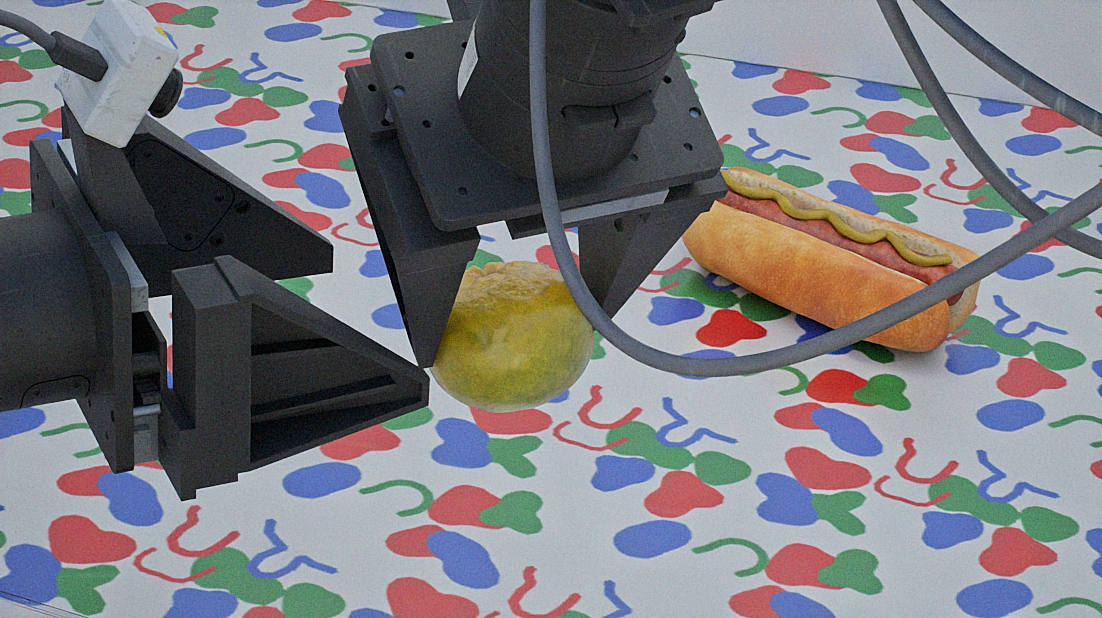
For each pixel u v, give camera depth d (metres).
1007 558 1.044
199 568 1.000
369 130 0.814
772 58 1.448
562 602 0.997
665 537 1.040
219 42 1.429
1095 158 1.377
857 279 1.163
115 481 1.048
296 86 1.386
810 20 1.432
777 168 1.339
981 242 1.283
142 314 0.799
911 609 1.009
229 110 1.355
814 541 1.045
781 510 1.063
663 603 1.001
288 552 1.014
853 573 1.027
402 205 0.808
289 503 1.043
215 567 1.001
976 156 0.637
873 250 1.174
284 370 0.809
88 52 0.767
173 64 0.771
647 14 0.711
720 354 1.170
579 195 0.799
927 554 1.042
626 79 0.756
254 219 0.885
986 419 1.136
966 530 1.059
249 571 1.001
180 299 0.771
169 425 0.788
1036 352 1.191
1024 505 1.078
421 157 0.793
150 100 0.773
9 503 1.029
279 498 1.046
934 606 1.011
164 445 0.799
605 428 1.109
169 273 0.881
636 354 0.623
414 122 0.799
